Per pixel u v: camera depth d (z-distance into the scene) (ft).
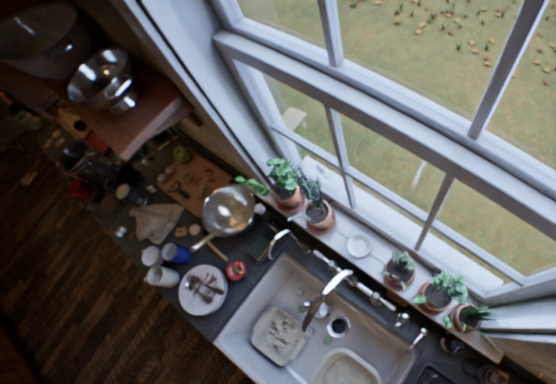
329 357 3.488
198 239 3.527
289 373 3.771
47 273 6.463
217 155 3.495
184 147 3.683
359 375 3.773
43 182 7.406
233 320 3.326
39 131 4.256
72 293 6.295
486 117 1.001
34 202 7.183
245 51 1.386
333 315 4.035
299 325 3.972
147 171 3.869
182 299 3.158
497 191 1.140
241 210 3.636
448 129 1.157
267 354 3.714
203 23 1.356
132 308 6.196
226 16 1.348
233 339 3.520
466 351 3.099
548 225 1.107
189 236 3.541
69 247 6.695
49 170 7.543
